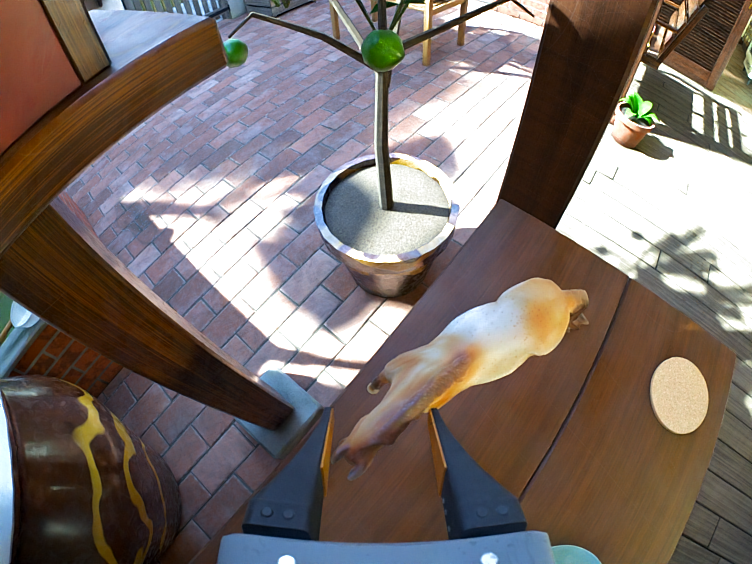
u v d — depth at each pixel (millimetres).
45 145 133
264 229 1502
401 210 1098
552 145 484
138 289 384
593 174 1647
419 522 305
